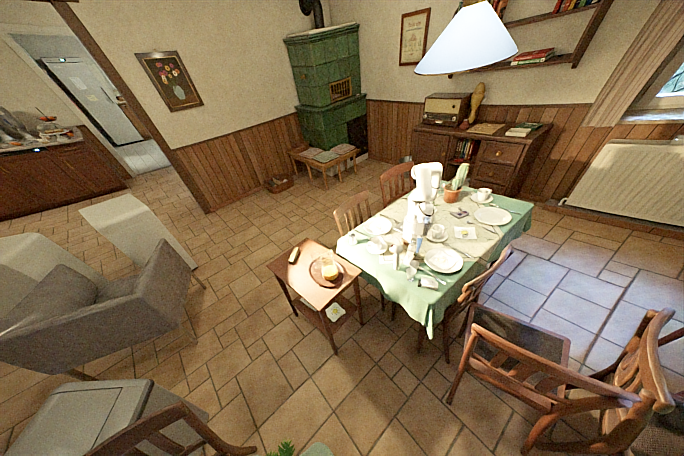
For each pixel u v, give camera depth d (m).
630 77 2.094
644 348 0.923
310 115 3.832
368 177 4.055
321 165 3.593
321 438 1.535
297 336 2.044
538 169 2.784
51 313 1.765
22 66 4.243
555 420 1.169
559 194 2.772
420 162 3.351
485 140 2.639
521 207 1.766
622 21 2.080
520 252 2.408
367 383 1.710
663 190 2.228
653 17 1.961
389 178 2.215
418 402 1.598
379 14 3.268
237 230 3.386
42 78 4.348
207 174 3.609
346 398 1.663
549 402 1.179
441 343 1.847
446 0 2.709
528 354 0.910
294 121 4.108
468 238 1.598
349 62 3.667
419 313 1.380
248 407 1.718
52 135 4.576
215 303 2.445
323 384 1.745
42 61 6.546
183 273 2.241
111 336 1.764
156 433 0.986
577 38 2.230
